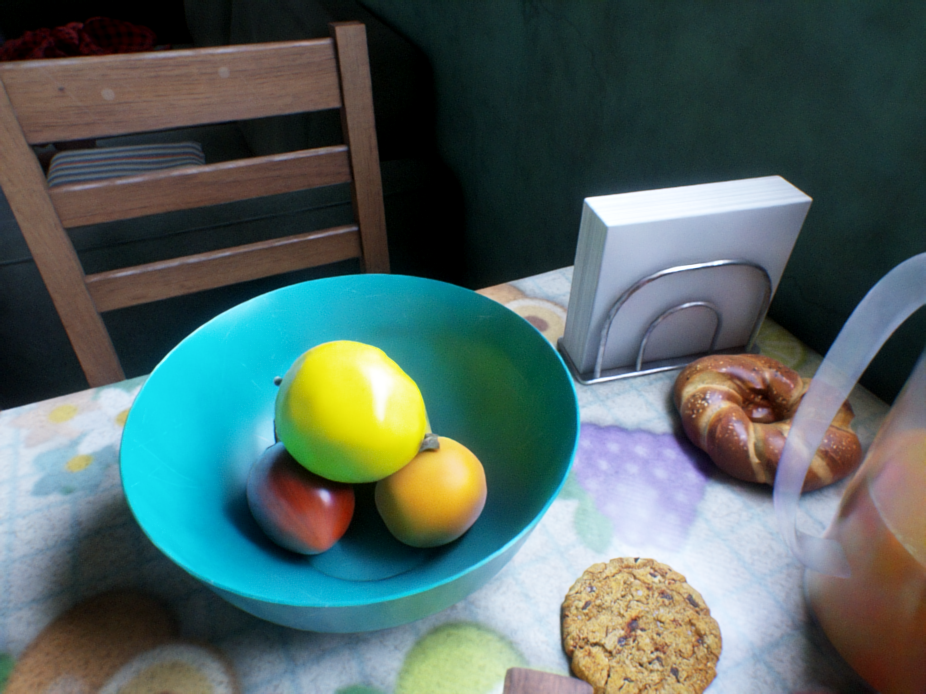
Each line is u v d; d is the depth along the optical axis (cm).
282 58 73.2
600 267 42.2
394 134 118.5
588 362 47.4
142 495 29.7
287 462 34.2
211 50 70.0
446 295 41.3
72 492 39.4
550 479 33.4
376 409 31.2
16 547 36.6
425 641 33.1
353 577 35.0
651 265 43.2
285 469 33.9
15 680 31.4
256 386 40.4
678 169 67.3
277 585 32.9
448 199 116.8
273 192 79.9
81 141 144.2
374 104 113.7
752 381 43.9
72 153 135.7
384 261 90.5
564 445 33.0
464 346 42.0
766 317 54.8
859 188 50.5
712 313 47.8
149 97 69.6
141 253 97.9
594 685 31.1
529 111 90.7
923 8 43.7
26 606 34.1
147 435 32.6
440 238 119.7
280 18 119.9
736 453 40.2
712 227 42.6
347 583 34.5
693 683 31.3
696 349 49.8
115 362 81.2
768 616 34.7
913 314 49.3
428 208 114.8
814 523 39.2
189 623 33.5
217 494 36.0
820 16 49.9
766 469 39.8
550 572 36.1
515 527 34.2
